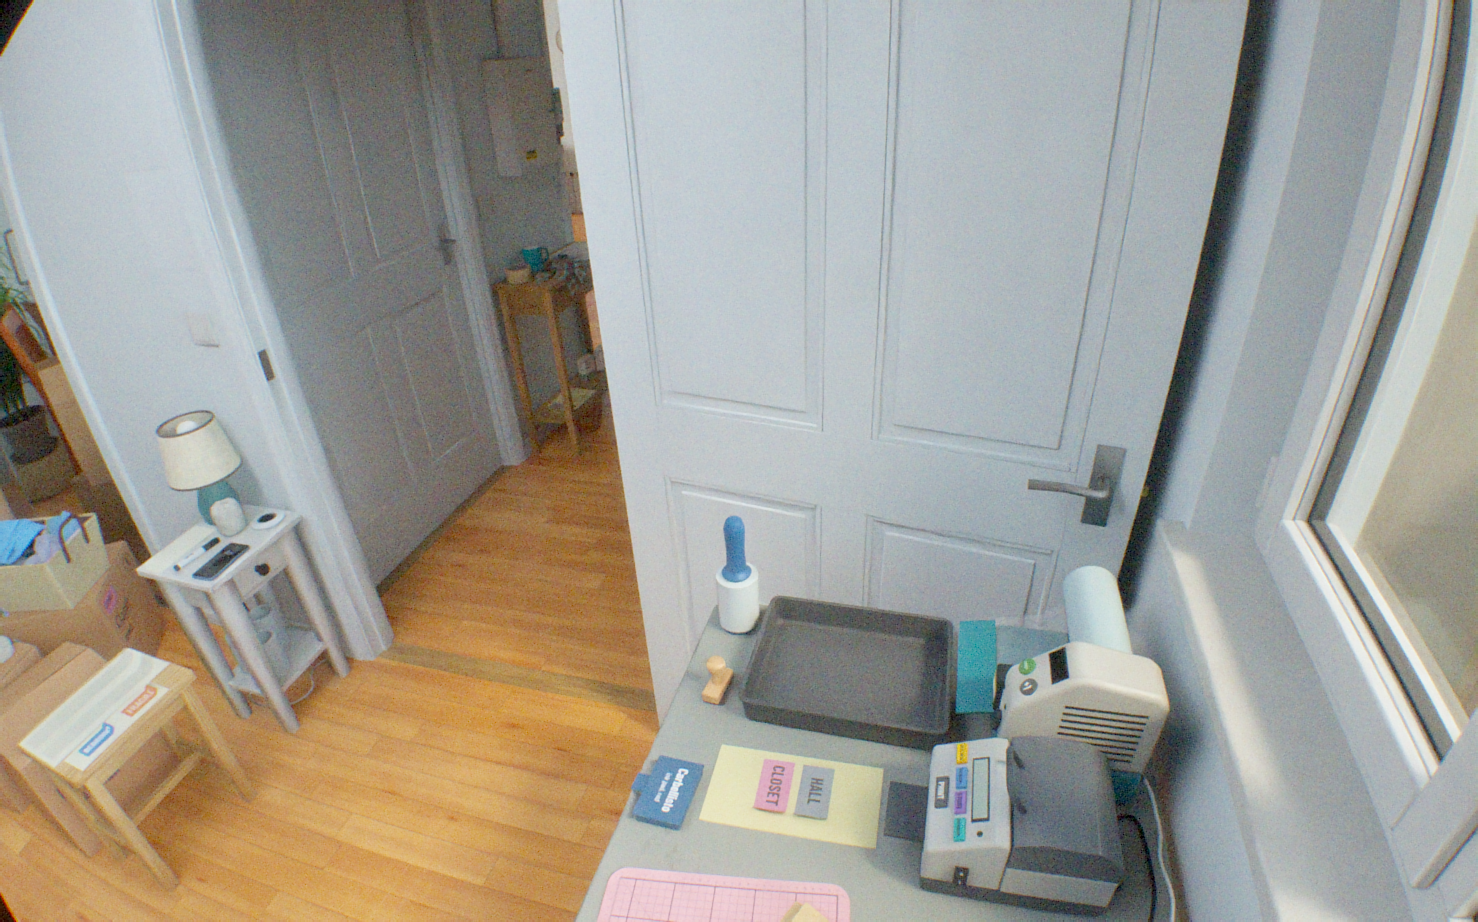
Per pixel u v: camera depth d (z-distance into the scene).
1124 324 1.066
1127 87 0.922
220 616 1.795
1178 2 0.846
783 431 1.381
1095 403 1.139
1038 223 1.046
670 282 1.318
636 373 1.442
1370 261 0.751
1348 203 0.811
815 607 1.272
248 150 1.884
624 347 1.422
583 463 3.326
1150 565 1.247
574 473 3.253
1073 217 1.024
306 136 2.071
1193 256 0.985
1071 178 1.000
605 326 1.414
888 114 1.047
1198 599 0.950
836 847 0.938
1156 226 0.985
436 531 2.893
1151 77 0.899
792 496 1.449
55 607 1.948
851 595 1.519
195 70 1.460
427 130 2.588
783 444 1.396
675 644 1.807
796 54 1.052
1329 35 0.730
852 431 1.327
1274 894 0.606
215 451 1.831
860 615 1.257
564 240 3.536
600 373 3.726
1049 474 1.227
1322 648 0.781
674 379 1.419
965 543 1.363
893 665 1.203
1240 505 1.040
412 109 2.494
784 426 1.378
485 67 2.740
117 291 1.774
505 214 3.037
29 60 1.470
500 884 1.660
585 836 1.770
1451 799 0.523
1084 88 0.939
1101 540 1.249
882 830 0.957
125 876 1.611
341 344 2.333
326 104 2.121
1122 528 1.224
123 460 2.131
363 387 2.447
